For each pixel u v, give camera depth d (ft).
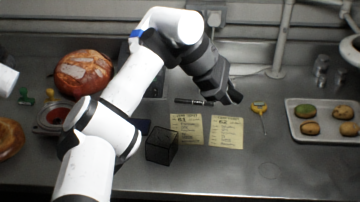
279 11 4.796
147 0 4.823
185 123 4.431
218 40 5.147
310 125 4.201
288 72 5.165
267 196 3.678
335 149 4.123
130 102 2.523
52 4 4.934
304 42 5.103
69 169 2.098
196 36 2.593
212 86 2.949
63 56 5.445
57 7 4.956
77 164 2.115
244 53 5.225
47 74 5.156
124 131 2.421
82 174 2.051
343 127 4.198
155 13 2.688
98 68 4.739
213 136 4.273
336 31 5.047
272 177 3.848
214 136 4.273
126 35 5.312
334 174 3.870
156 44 2.607
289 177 3.846
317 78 5.063
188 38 2.557
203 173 3.891
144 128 4.329
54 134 4.115
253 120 4.469
